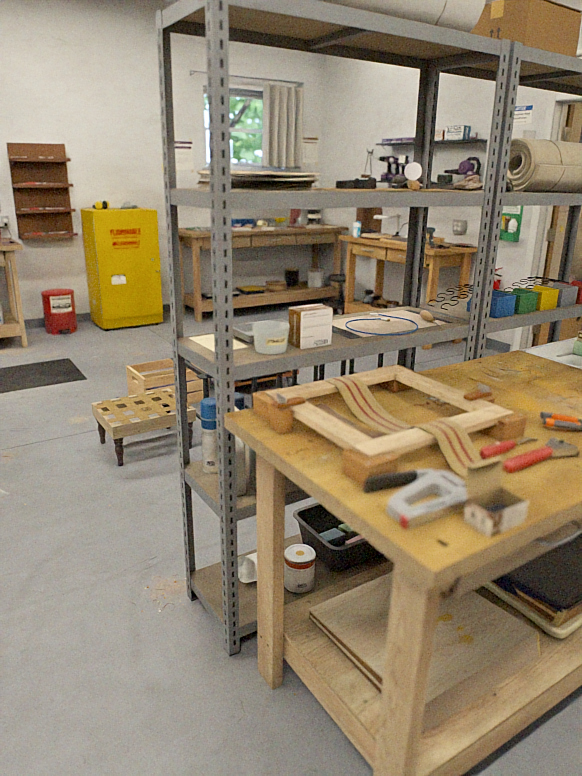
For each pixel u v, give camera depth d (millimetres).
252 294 6275
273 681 1710
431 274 4918
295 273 6679
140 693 1699
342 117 6347
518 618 1722
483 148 4778
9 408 3730
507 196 1898
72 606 2038
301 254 7033
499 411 1397
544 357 2030
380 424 1458
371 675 1480
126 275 5457
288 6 1313
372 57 1850
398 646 1136
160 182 5864
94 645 1870
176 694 1699
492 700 1445
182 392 1848
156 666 1796
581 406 1599
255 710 1653
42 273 5520
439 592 1057
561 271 2748
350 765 1497
